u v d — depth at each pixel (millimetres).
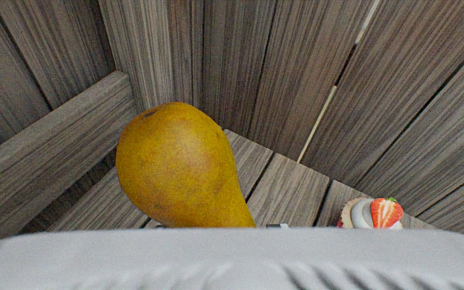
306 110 561
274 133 650
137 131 141
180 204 140
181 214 145
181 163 133
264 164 375
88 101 292
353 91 486
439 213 574
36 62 286
